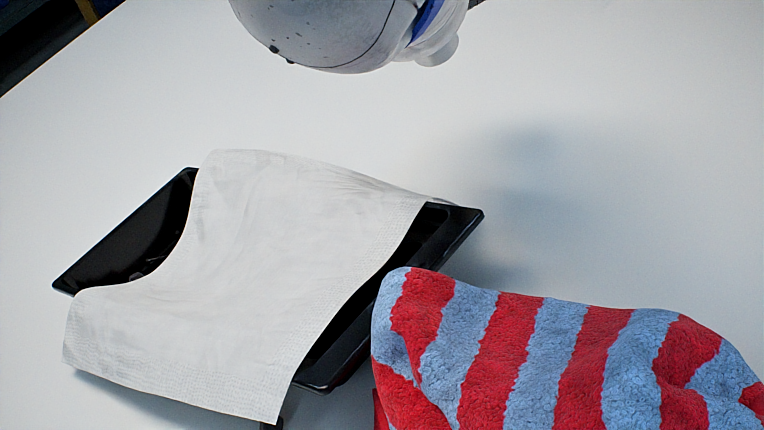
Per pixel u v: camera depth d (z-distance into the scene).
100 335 0.599
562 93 0.714
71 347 0.624
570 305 0.478
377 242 0.554
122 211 0.811
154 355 0.550
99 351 0.596
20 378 0.657
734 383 0.415
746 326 0.467
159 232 0.725
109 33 1.258
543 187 0.625
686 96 0.653
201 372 0.518
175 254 0.699
